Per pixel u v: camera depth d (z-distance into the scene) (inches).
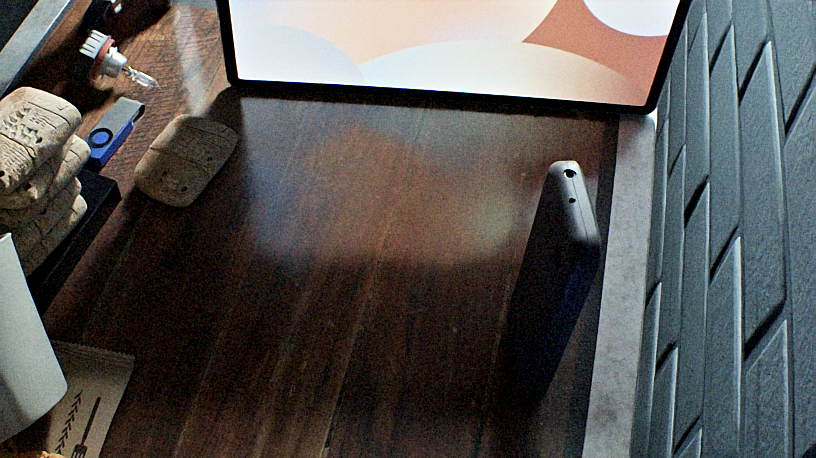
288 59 22.13
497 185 21.44
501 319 19.20
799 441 15.37
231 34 21.51
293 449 17.18
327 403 17.81
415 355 18.57
